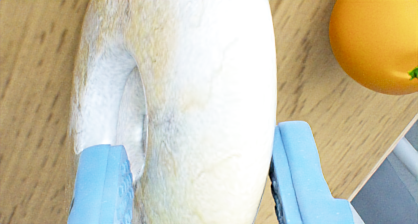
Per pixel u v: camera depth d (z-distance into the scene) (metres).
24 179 0.311
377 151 0.373
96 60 0.217
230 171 0.157
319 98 0.332
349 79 0.329
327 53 0.313
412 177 0.771
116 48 0.205
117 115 0.224
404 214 0.746
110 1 0.208
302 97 0.328
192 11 0.164
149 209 0.185
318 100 0.332
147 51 0.181
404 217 0.744
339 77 0.326
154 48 0.177
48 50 0.269
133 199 0.199
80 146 0.225
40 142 0.299
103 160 0.174
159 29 0.175
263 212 0.380
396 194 0.764
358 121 0.351
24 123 0.290
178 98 0.166
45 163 0.308
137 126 0.214
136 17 0.188
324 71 0.320
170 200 0.172
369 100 0.343
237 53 0.156
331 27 0.278
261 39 0.158
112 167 0.173
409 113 0.359
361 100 0.341
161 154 0.175
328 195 0.154
